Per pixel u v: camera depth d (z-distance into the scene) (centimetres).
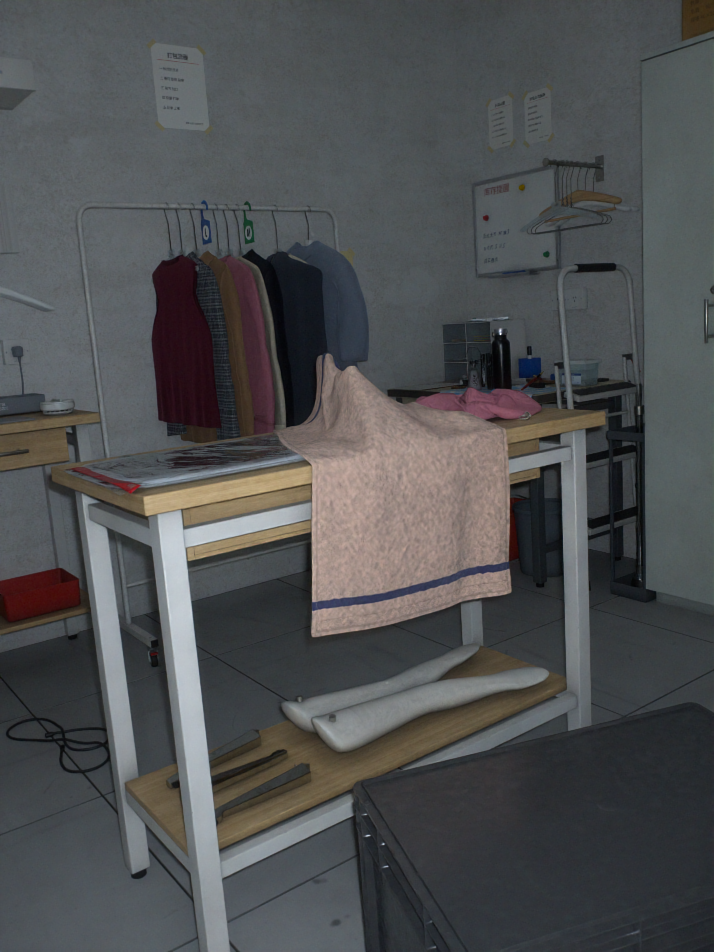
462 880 100.7
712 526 279.6
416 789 120.8
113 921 160.2
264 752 175.3
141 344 322.3
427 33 386.3
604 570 349.6
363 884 126.1
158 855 179.6
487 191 393.8
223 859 143.5
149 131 315.3
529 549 345.6
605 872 100.3
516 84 371.6
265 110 342.5
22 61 261.0
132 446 324.5
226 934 143.8
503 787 119.7
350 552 146.7
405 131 384.8
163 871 174.2
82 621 320.1
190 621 133.5
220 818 151.1
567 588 191.9
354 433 155.8
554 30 351.1
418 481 154.1
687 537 287.9
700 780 118.0
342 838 181.2
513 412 180.7
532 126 368.3
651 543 300.0
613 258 346.4
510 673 194.7
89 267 307.7
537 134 366.8
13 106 281.9
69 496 312.2
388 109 378.0
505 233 389.1
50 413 264.9
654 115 272.2
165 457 151.9
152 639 279.7
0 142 285.6
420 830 111.1
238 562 357.3
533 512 329.0
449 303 411.3
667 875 99.0
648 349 288.2
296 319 309.5
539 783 120.1
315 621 145.4
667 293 279.0
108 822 193.1
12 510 300.8
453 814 114.1
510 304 395.4
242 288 291.7
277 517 142.0
